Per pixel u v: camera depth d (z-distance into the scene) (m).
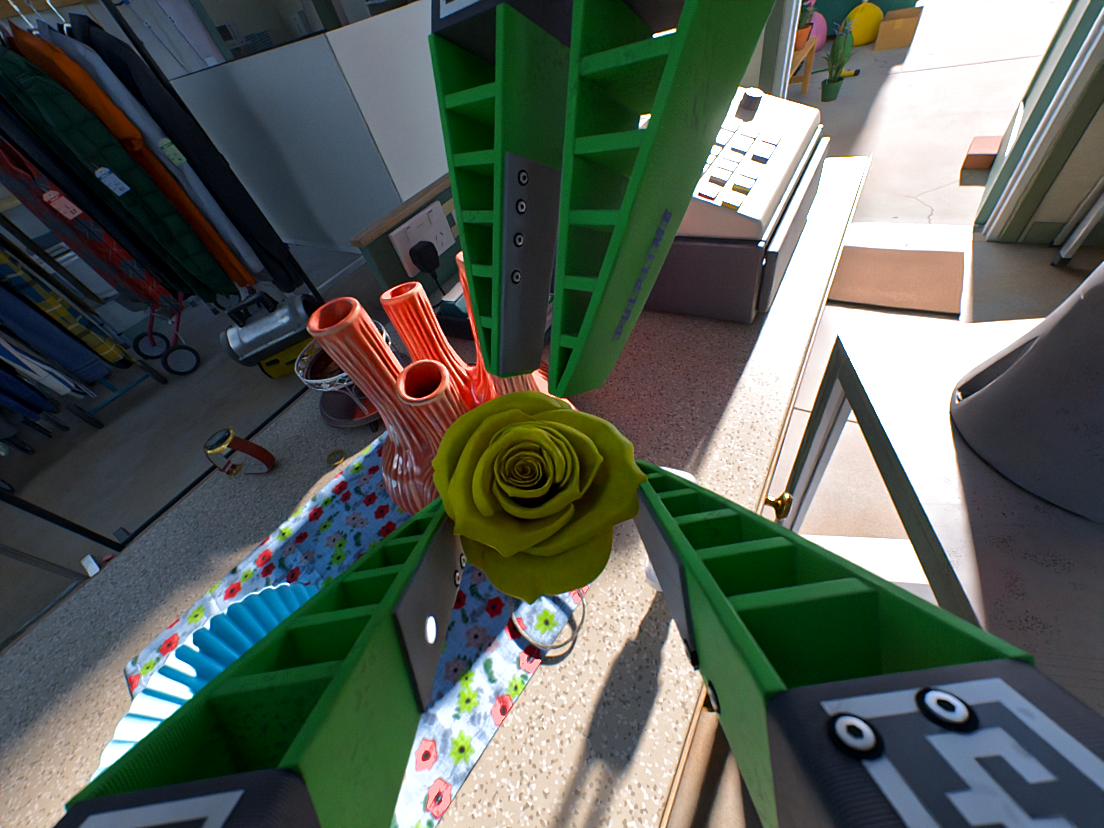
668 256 0.495
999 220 1.780
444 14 0.103
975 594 0.385
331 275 3.214
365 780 0.061
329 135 1.250
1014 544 0.404
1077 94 1.464
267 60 1.172
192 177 1.252
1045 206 1.685
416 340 0.371
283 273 1.559
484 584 0.367
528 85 0.101
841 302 1.783
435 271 0.701
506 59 0.095
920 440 0.492
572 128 0.087
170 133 1.204
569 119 0.087
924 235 1.964
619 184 0.103
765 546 0.074
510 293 0.113
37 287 1.069
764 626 0.061
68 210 1.081
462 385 0.405
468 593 0.364
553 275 0.613
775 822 0.051
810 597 0.060
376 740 0.065
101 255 1.250
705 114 0.084
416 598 0.086
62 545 1.865
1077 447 0.393
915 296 1.710
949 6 4.198
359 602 0.091
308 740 0.052
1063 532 0.403
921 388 0.538
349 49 1.062
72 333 1.220
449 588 0.107
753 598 0.062
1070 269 1.636
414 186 1.308
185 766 0.060
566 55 0.108
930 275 1.773
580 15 0.081
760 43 1.778
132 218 1.241
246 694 0.064
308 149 1.352
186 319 3.262
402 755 0.072
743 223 0.433
